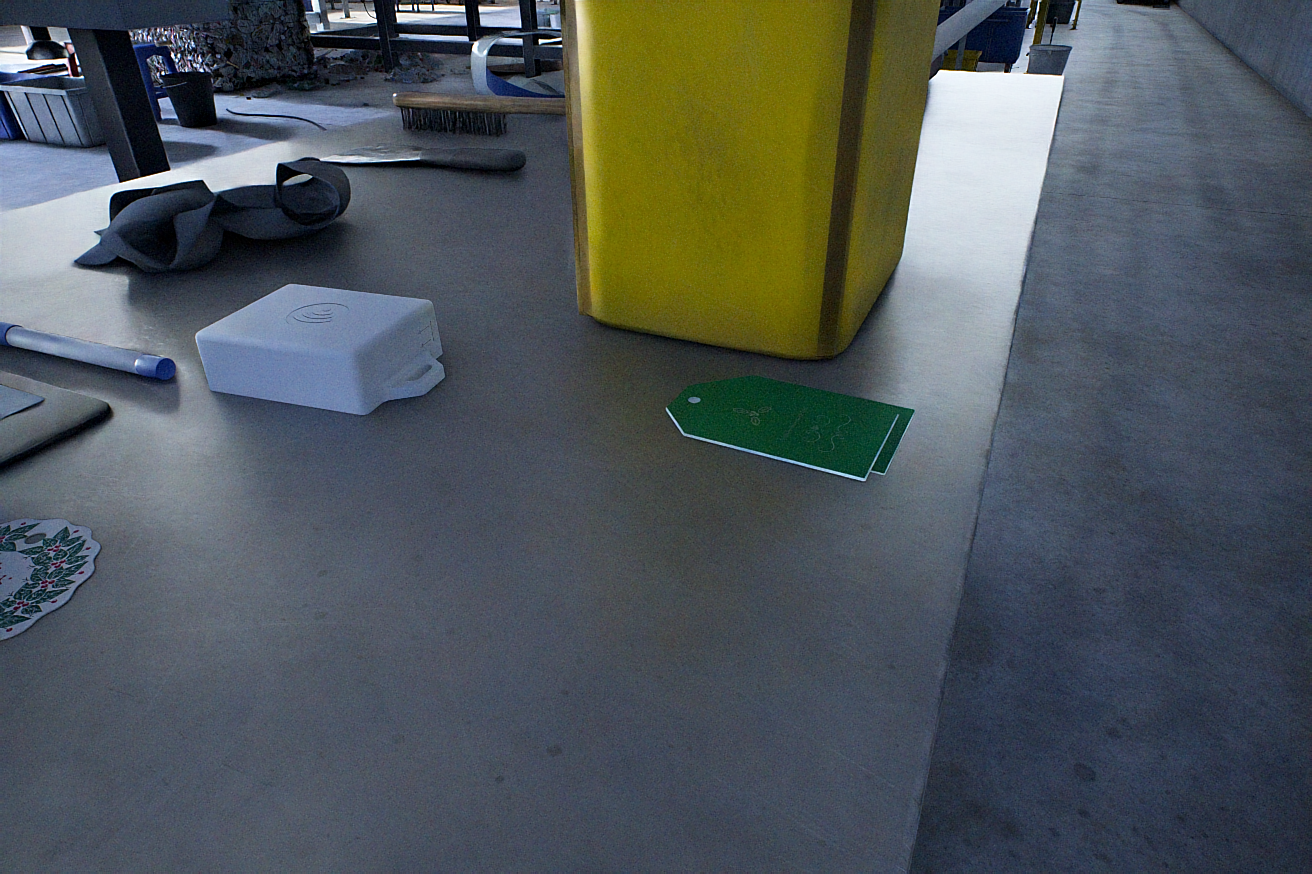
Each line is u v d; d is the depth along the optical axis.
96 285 0.477
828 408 0.342
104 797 0.191
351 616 0.241
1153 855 1.060
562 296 0.456
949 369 0.375
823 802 0.188
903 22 0.341
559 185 0.661
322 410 0.348
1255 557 1.563
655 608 0.243
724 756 0.199
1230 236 3.213
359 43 7.355
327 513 0.285
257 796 0.191
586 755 0.200
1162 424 1.988
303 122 5.400
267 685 0.219
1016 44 6.595
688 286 0.384
